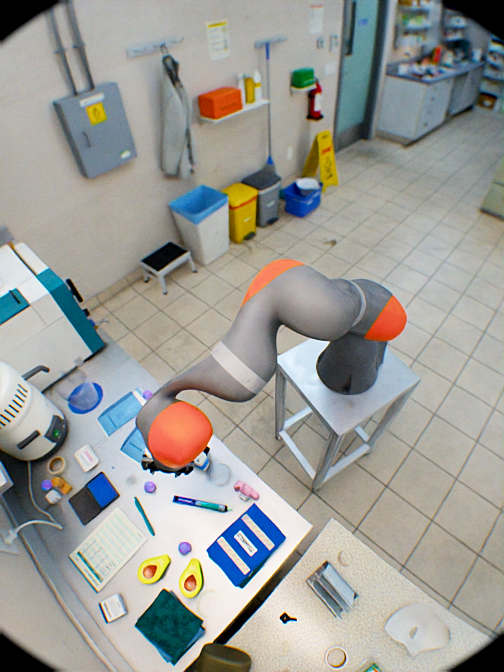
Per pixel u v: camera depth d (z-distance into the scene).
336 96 3.675
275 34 2.627
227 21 2.265
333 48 3.162
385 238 3.250
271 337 0.704
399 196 3.721
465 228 3.311
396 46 3.907
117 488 1.084
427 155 4.377
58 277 1.165
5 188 1.880
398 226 3.364
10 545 0.815
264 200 3.215
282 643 0.831
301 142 3.695
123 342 2.620
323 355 1.334
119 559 0.946
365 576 0.924
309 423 2.131
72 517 1.028
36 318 1.135
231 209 3.012
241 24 2.358
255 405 2.228
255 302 0.701
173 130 2.331
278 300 0.685
